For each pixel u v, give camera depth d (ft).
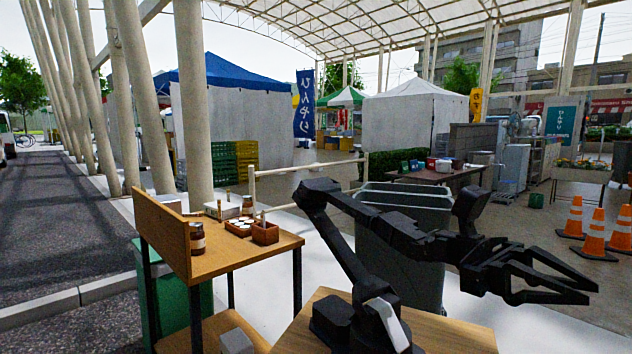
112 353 5.636
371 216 1.920
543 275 1.193
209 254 3.115
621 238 9.841
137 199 3.783
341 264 2.201
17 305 6.601
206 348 4.250
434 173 11.081
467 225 1.473
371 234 5.020
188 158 9.273
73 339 6.010
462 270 1.292
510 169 17.461
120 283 7.542
